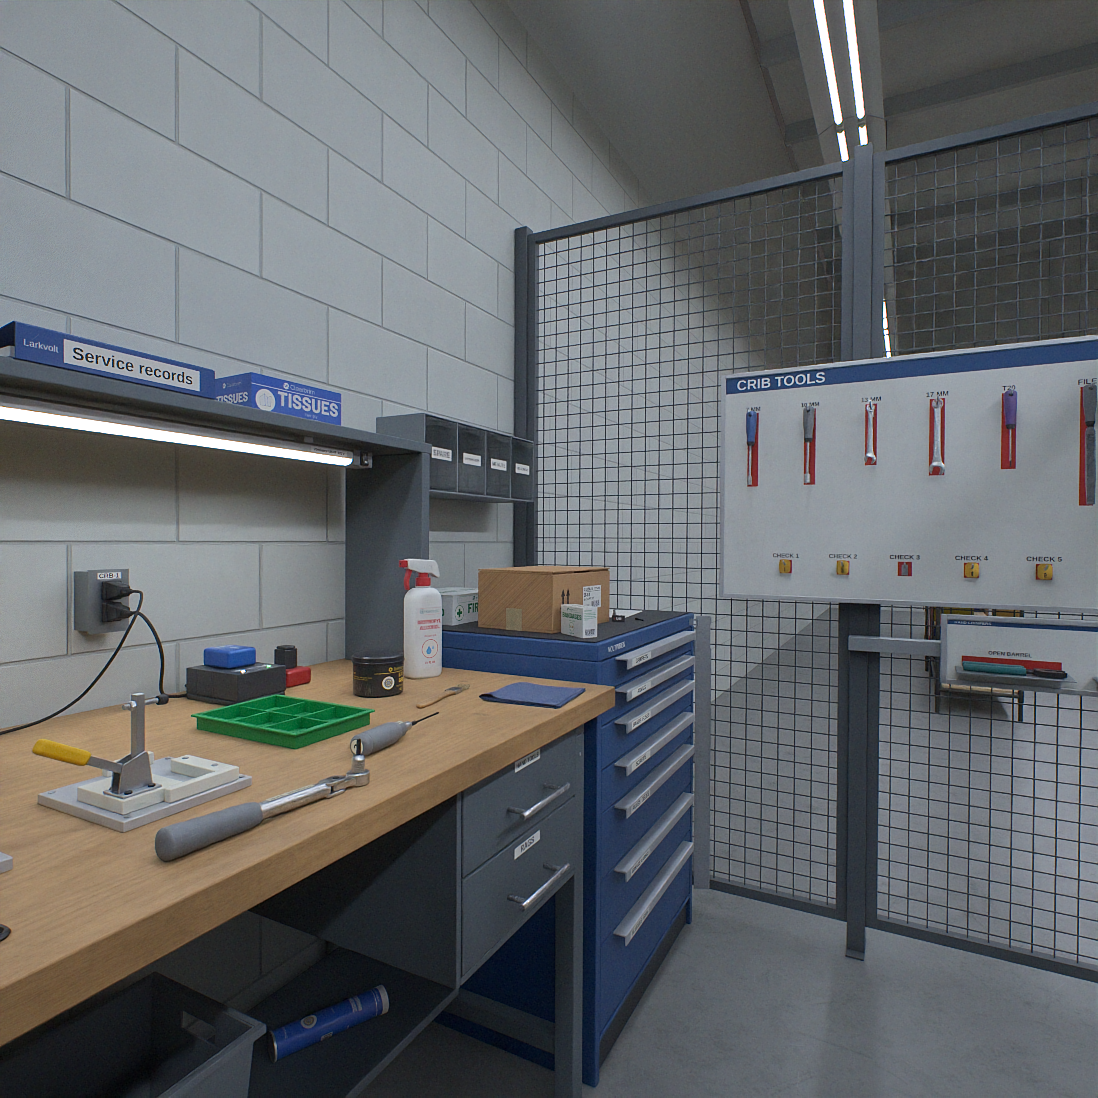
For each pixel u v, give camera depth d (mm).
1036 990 1867
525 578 1698
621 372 3524
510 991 1626
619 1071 1575
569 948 1415
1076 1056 1628
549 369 2824
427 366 2113
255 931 1575
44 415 975
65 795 796
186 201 1408
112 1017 1186
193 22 1418
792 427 2047
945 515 1864
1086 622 1720
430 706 1279
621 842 1653
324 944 1762
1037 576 1769
